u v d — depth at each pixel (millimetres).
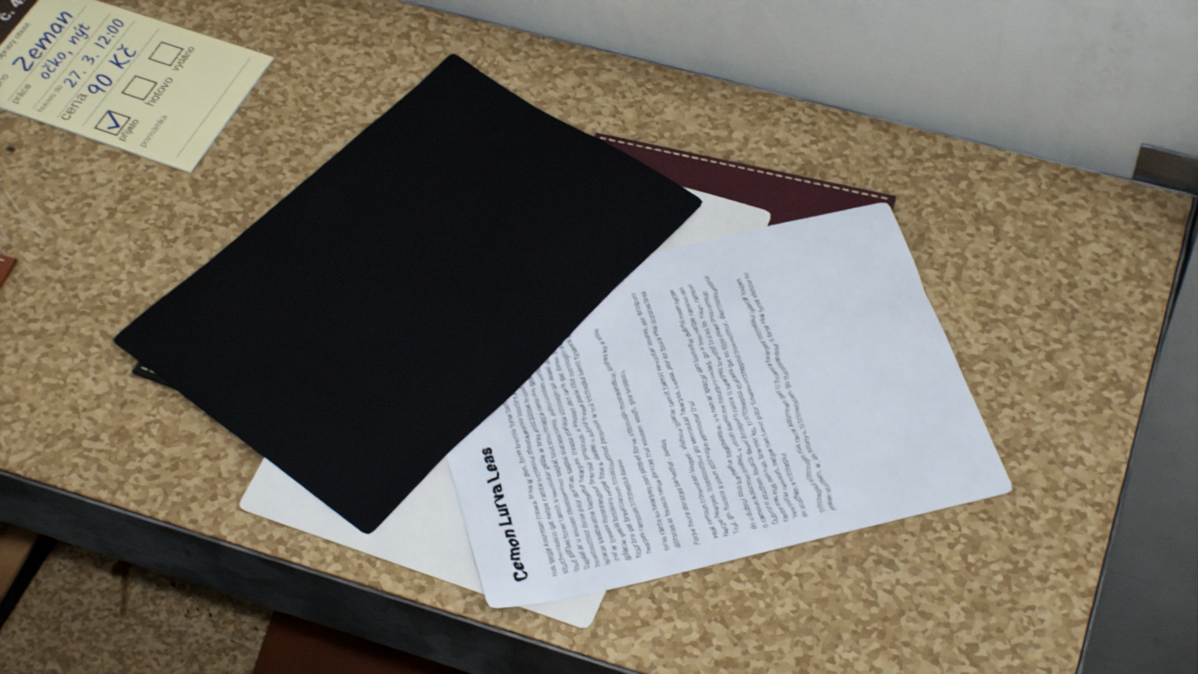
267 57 973
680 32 959
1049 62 894
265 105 956
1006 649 778
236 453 841
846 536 810
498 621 791
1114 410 842
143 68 971
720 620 789
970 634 783
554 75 963
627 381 853
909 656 778
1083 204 907
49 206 923
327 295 888
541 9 980
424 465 829
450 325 874
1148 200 908
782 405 844
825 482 824
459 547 810
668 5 949
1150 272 884
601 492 823
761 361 854
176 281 895
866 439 836
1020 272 886
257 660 1142
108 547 856
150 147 941
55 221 918
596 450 834
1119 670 1235
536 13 983
